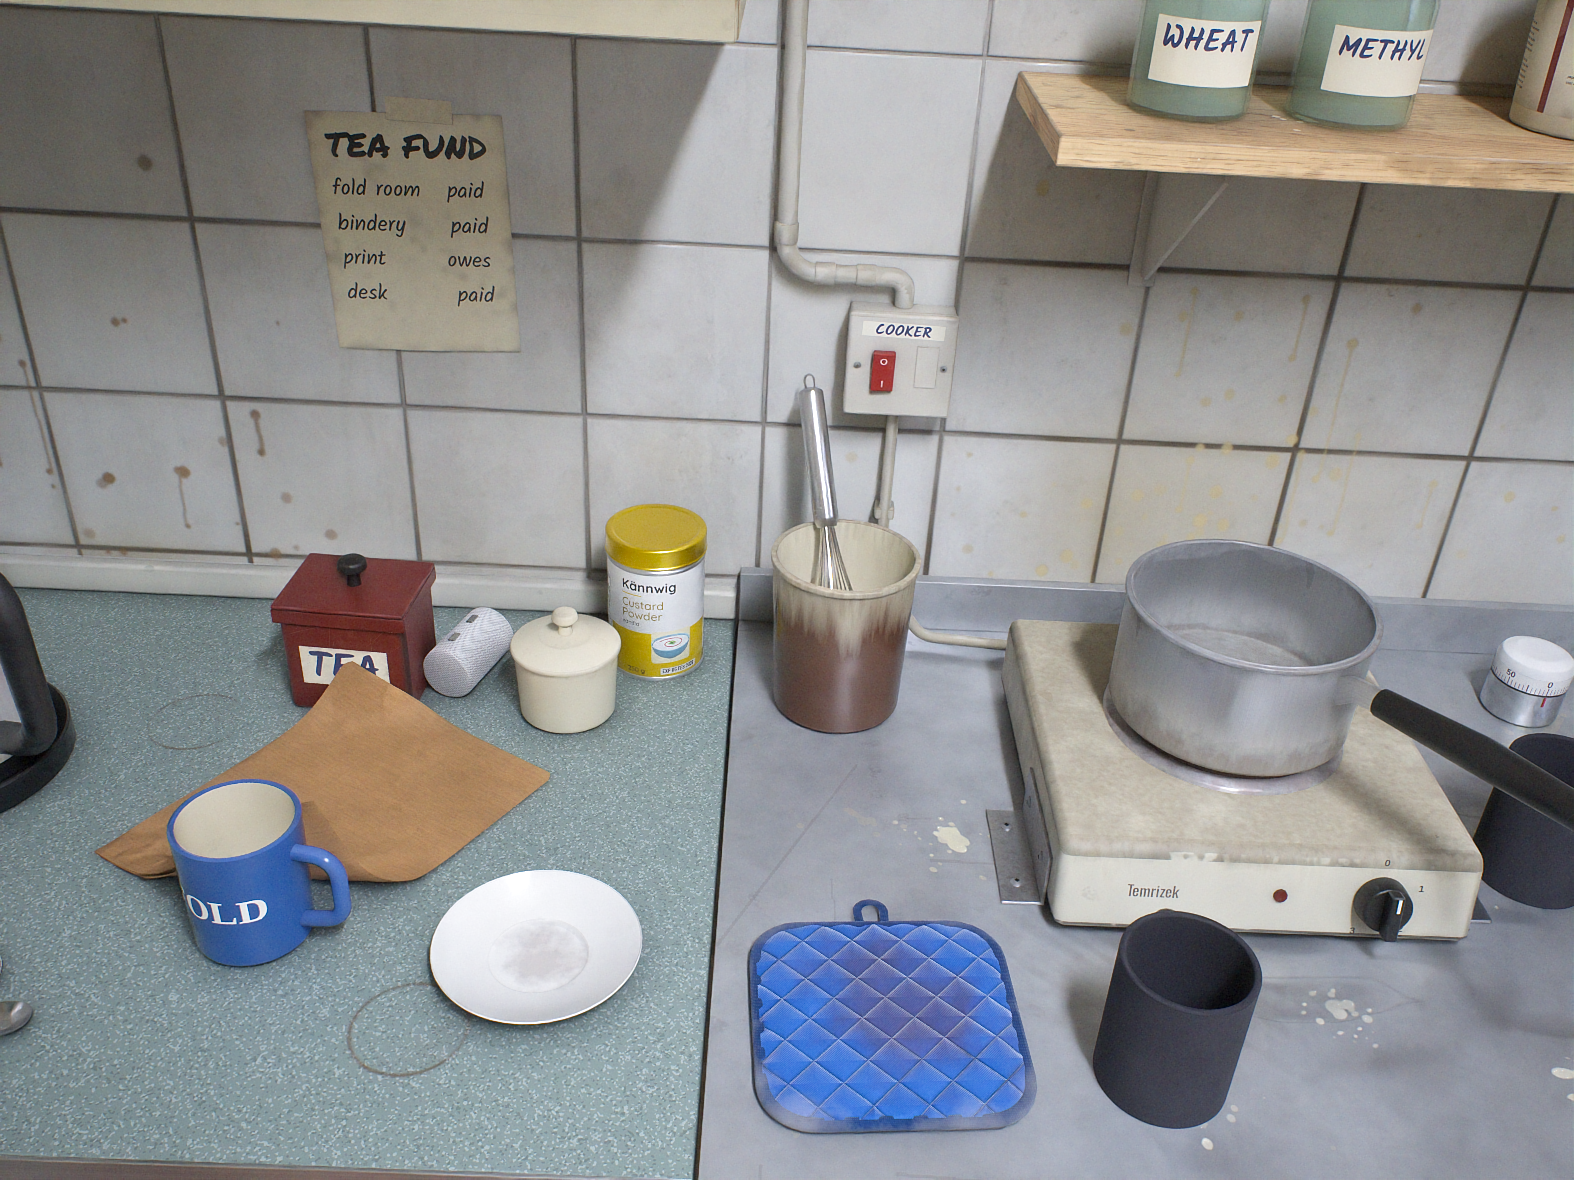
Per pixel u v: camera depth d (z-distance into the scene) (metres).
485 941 0.926
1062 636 1.159
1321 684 0.950
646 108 1.066
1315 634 1.081
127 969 0.900
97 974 0.895
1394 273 1.132
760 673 1.219
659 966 0.925
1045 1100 0.849
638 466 1.224
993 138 1.077
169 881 0.968
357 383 1.184
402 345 1.162
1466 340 1.161
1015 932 0.968
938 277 1.135
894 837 1.046
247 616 1.254
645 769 1.099
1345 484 1.229
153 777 1.061
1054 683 1.100
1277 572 1.086
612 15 0.751
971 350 1.167
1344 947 0.972
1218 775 1.003
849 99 1.062
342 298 1.143
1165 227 1.061
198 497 1.241
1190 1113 0.829
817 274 1.113
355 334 1.159
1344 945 0.974
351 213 1.107
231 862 0.855
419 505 1.244
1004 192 1.099
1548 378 1.178
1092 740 1.039
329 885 0.973
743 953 0.939
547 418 1.200
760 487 1.233
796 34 1.021
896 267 1.131
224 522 1.254
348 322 1.154
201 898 0.873
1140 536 1.259
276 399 1.191
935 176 1.092
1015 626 1.172
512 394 1.189
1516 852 1.006
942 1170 0.804
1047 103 0.957
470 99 1.063
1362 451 1.213
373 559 1.156
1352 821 0.974
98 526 1.257
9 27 1.038
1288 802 0.989
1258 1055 0.887
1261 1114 0.849
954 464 1.222
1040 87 1.001
